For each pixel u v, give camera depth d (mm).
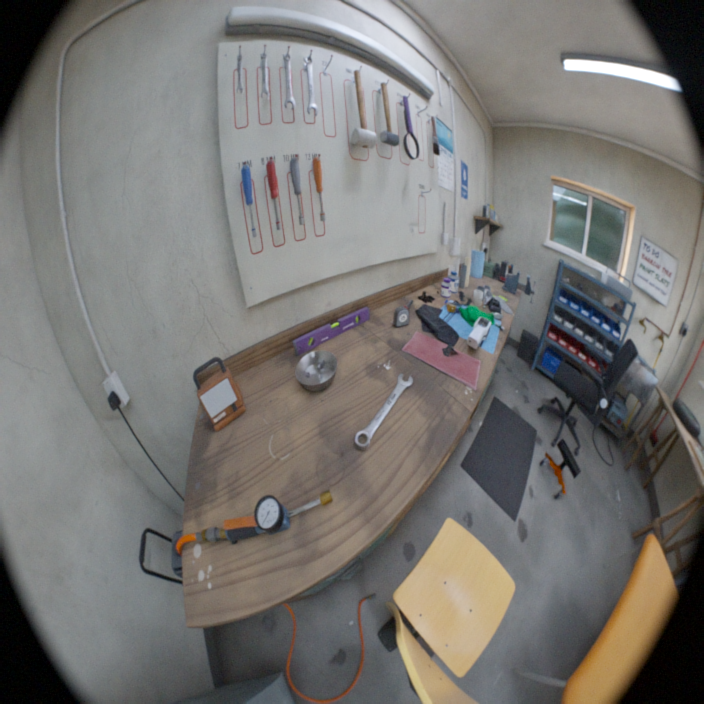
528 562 340
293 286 617
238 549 197
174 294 389
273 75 283
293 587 167
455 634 186
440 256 1159
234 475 312
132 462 337
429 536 737
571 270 844
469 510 767
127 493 249
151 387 389
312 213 561
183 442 524
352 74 395
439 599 302
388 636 373
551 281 1144
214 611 98
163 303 369
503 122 940
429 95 585
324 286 727
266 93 285
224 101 247
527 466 773
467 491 862
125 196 162
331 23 227
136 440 353
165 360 415
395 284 970
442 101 671
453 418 377
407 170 710
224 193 394
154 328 363
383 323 787
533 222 1166
